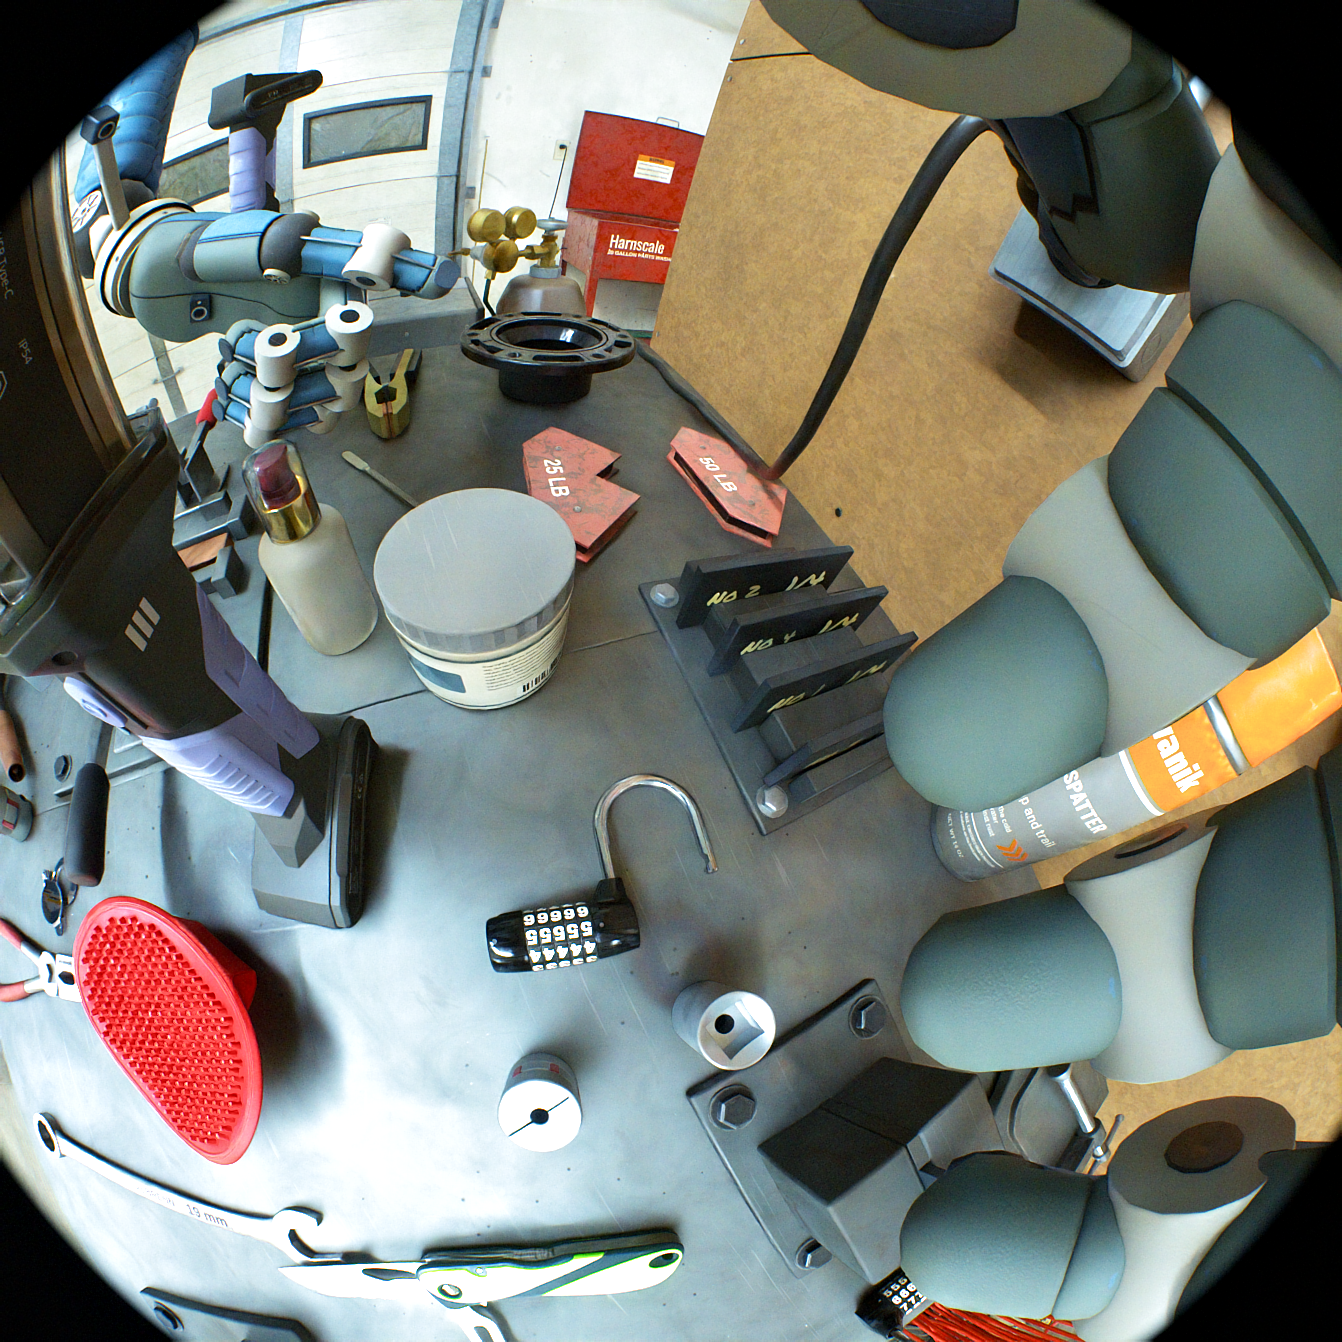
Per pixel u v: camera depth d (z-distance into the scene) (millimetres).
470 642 172
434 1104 130
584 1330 72
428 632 166
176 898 133
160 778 156
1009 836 194
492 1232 101
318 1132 105
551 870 197
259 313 158
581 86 852
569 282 626
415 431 335
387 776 199
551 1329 70
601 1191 124
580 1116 116
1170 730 111
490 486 314
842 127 190
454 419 353
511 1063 149
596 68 775
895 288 253
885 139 171
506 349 327
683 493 356
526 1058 147
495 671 196
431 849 188
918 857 240
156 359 916
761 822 225
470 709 226
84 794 95
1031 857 188
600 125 1048
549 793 215
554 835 205
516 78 730
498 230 458
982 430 248
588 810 215
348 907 151
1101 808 144
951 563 310
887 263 119
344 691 213
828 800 240
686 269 459
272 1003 129
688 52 749
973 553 290
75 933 91
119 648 51
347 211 975
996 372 218
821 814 241
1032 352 188
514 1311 74
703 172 349
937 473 295
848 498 386
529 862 196
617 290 1953
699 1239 114
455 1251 88
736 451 373
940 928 50
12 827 80
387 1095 126
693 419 432
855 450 359
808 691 238
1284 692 61
